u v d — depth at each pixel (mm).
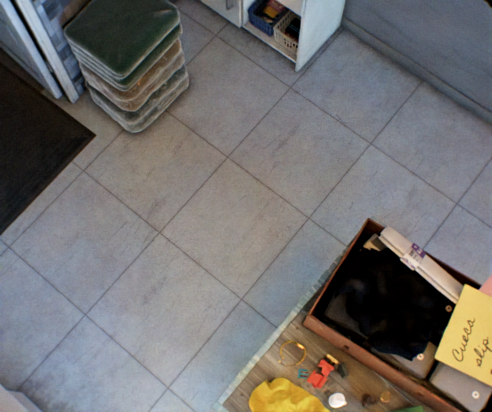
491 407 1643
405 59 2858
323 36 2892
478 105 2763
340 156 2765
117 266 2611
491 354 1632
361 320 1631
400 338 1607
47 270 2610
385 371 1717
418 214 2668
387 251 1734
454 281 1710
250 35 2985
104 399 2432
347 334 1774
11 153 2787
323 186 2718
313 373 1767
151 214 2686
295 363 1826
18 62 2909
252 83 2896
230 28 3000
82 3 2490
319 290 1897
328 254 2615
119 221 2678
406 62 2870
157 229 2663
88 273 2603
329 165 2751
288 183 2725
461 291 1684
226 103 2863
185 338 2506
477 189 2702
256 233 2650
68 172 2759
